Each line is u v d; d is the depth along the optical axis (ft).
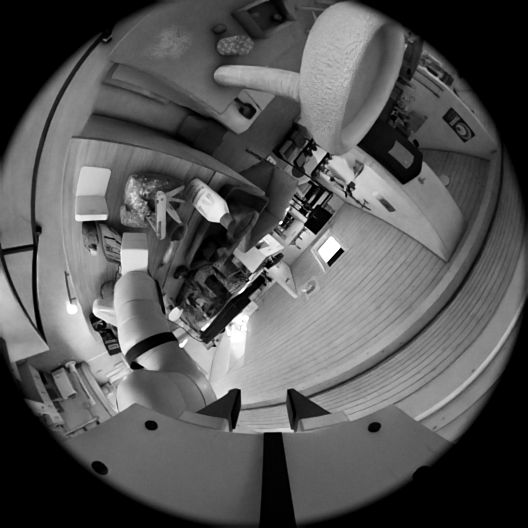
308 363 7.671
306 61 0.254
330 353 6.903
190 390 0.323
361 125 0.817
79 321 3.200
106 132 0.605
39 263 1.207
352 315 7.130
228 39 0.449
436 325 2.544
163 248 1.746
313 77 0.295
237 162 5.233
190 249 2.148
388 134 3.350
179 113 2.351
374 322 5.744
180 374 0.382
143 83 0.743
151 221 1.032
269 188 5.135
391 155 3.581
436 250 3.797
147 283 0.602
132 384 0.219
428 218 3.594
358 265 8.479
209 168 1.444
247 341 15.201
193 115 2.640
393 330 4.259
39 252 1.156
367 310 6.457
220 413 0.199
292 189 4.754
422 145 5.091
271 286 17.434
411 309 4.313
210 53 0.601
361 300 7.108
